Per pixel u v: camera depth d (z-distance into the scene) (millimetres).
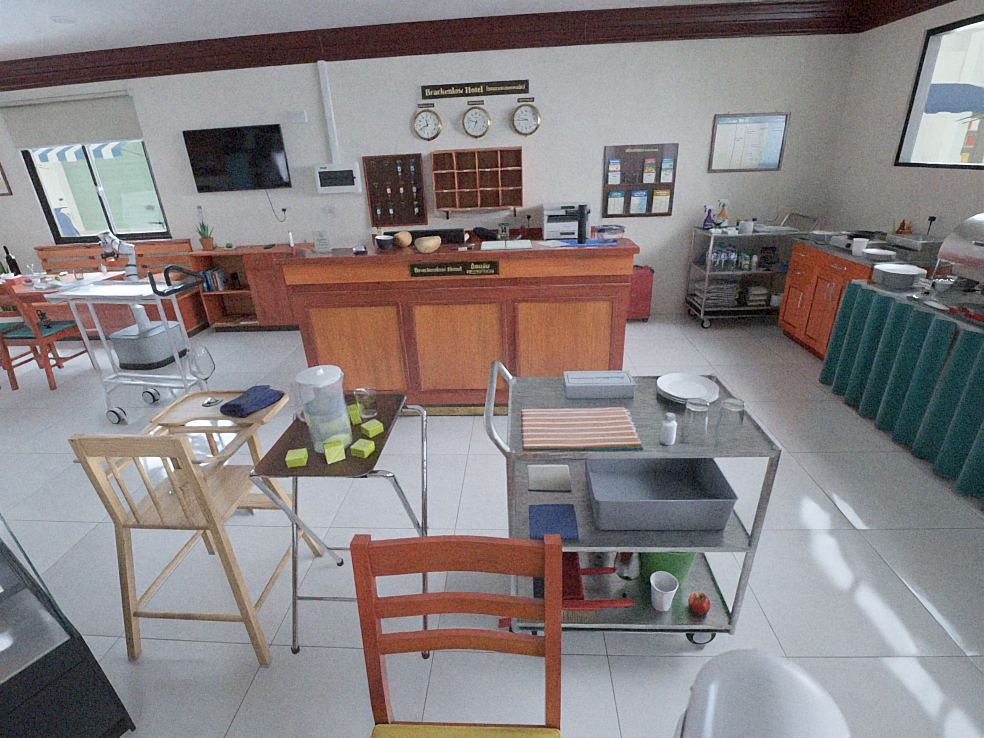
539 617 940
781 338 4152
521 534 1485
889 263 3015
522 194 4315
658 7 3786
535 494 1657
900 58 3422
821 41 3874
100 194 4783
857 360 2898
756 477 2430
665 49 3972
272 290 4711
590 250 2580
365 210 4668
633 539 1443
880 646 1572
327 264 2739
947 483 2305
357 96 4258
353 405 1576
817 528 2084
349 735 1406
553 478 1726
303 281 2789
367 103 4277
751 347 3996
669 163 4307
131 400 3583
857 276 3175
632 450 1295
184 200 4727
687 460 1714
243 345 4594
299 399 3478
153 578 1987
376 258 2668
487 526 2200
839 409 3006
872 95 3725
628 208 4503
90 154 4658
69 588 1948
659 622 1547
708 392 1520
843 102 4044
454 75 4147
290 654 1654
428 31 3990
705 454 1246
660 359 3851
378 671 981
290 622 1772
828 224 4340
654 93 4112
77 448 1372
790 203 4407
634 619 1562
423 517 1642
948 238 2511
